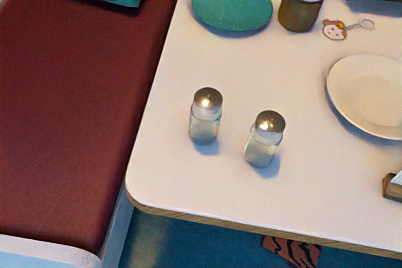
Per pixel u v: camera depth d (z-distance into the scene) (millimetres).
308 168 534
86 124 880
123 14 1101
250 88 609
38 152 831
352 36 697
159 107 574
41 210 759
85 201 776
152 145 536
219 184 510
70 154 834
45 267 727
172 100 584
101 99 924
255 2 717
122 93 939
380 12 743
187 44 654
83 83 948
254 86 612
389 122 583
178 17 691
